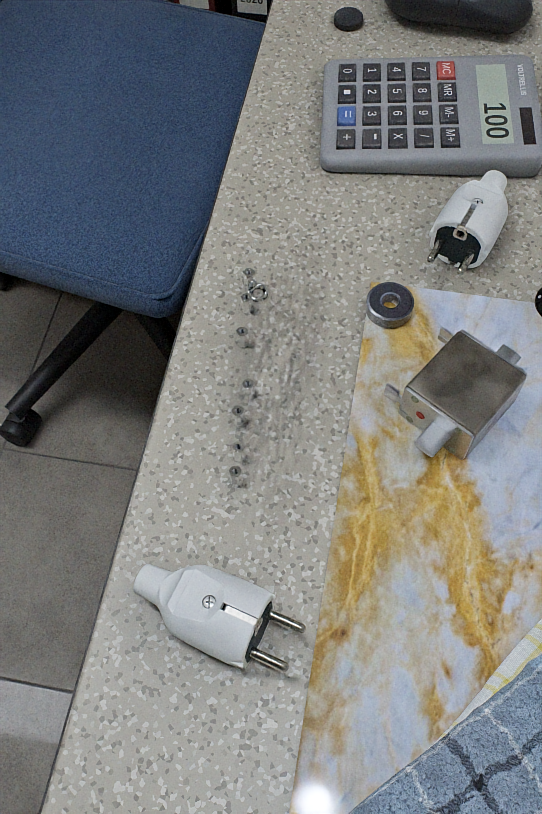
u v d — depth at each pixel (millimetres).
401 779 338
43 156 918
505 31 585
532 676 362
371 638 388
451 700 374
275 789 359
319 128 556
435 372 425
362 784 358
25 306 1400
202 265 501
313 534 415
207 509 423
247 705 376
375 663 383
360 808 334
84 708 377
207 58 1003
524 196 523
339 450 438
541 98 566
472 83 549
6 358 1349
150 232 871
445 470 430
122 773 363
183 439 443
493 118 531
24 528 1203
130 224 874
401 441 438
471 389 419
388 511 419
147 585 380
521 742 345
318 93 573
